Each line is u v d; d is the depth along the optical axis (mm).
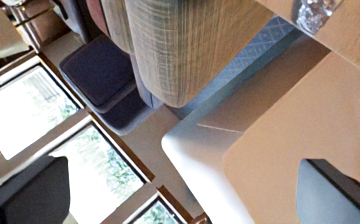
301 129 871
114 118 1861
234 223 963
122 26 741
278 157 834
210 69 842
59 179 97
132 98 1906
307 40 1110
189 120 1065
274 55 1164
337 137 946
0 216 68
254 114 829
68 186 105
